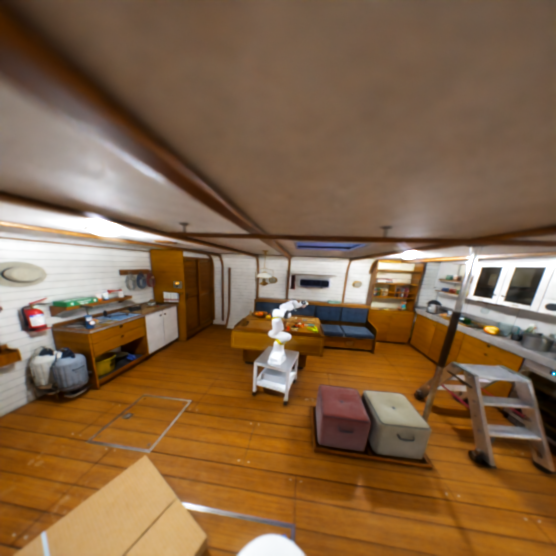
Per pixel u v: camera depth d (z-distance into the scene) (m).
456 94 0.166
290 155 0.269
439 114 0.188
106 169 0.335
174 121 0.212
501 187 0.341
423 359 2.703
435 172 0.299
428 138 0.223
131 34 0.132
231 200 0.474
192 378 2.045
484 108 0.179
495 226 0.625
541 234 0.626
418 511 0.995
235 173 0.330
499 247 1.119
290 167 0.302
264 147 0.253
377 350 2.938
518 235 0.680
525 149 0.235
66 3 0.117
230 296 3.675
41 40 0.133
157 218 0.715
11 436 1.312
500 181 0.319
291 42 0.133
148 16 0.122
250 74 0.156
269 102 0.182
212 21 0.123
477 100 0.171
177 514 0.891
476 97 0.168
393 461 1.229
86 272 1.955
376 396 1.474
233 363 2.386
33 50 0.130
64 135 0.245
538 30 0.120
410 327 3.094
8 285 1.430
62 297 1.777
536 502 1.056
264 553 0.556
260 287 3.560
